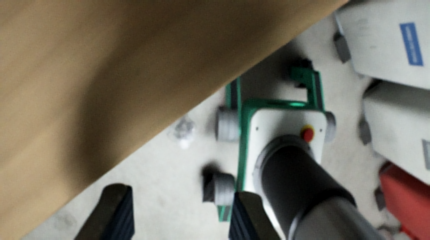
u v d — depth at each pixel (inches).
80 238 2.77
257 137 24.75
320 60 39.50
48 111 3.13
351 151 44.86
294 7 3.15
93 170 3.43
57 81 3.04
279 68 39.13
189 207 43.88
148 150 40.27
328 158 44.59
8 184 3.33
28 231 3.61
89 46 2.98
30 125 3.14
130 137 3.36
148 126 3.35
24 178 3.33
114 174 40.69
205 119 39.99
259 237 3.27
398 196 42.40
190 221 44.68
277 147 24.55
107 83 3.14
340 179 46.23
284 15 3.16
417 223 39.84
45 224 41.77
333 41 38.87
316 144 25.75
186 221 44.59
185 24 3.06
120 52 3.06
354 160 45.50
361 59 36.95
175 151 40.83
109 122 3.28
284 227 18.41
